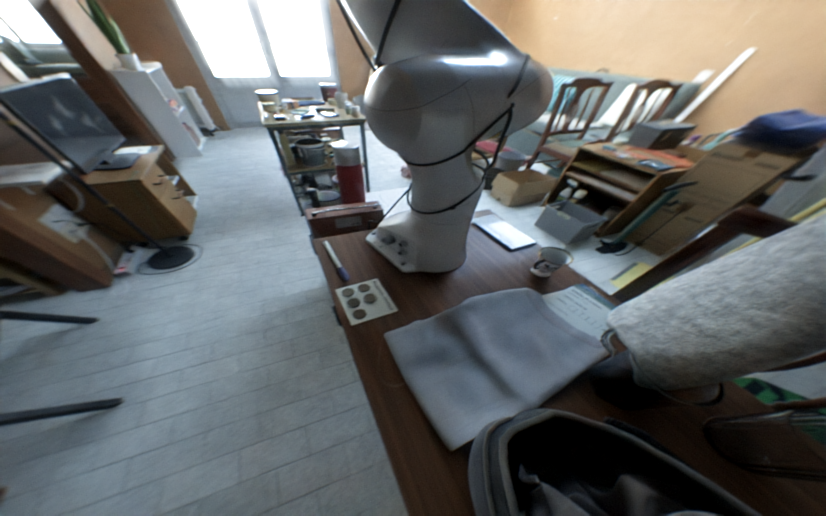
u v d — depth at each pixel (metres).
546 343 0.392
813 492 0.271
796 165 1.180
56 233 1.161
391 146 0.285
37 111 1.035
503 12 3.457
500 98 0.270
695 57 2.171
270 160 2.707
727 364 0.236
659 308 0.293
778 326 0.213
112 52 2.225
